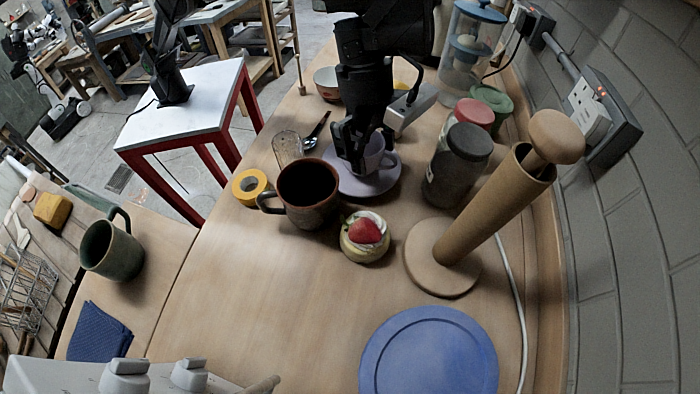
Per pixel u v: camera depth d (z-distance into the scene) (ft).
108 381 0.332
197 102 1.758
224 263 1.194
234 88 1.941
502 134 1.753
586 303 0.808
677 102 0.428
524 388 0.880
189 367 0.635
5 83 4.221
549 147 0.443
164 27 1.095
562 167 1.211
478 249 1.210
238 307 1.084
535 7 1.400
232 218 1.329
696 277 0.320
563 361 0.774
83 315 0.926
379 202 1.405
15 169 2.010
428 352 0.777
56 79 7.256
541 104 1.516
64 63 5.127
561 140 0.421
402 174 1.512
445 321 0.833
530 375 0.910
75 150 5.658
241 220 1.325
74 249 1.151
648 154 0.593
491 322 1.064
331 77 1.890
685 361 0.263
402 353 0.779
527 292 1.134
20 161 3.312
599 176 0.891
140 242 1.221
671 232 0.455
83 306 0.957
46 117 5.226
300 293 1.135
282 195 1.122
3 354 0.599
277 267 1.197
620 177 0.750
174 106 1.747
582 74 0.894
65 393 0.227
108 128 6.118
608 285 0.711
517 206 0.624
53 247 1.119
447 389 0.706
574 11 1.032
